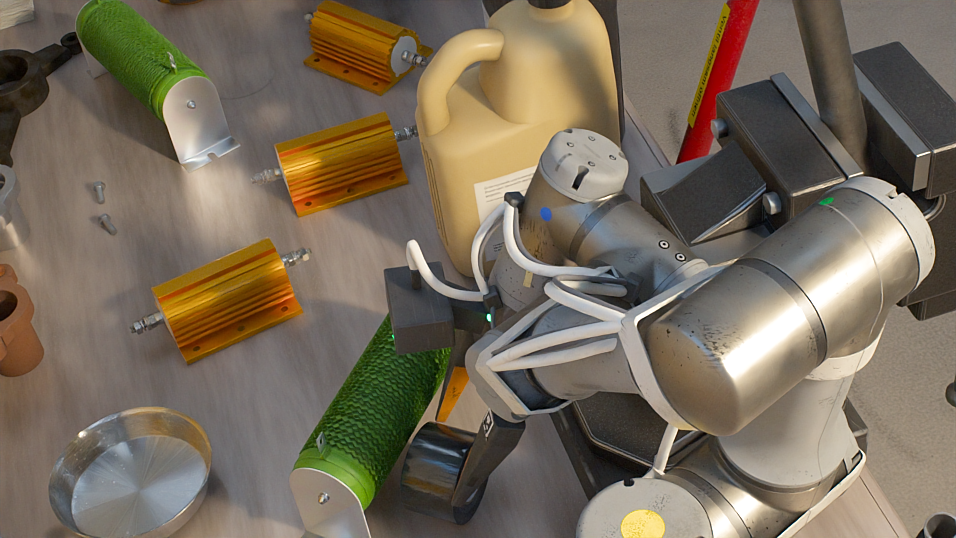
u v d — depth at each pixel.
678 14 3.252
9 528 1.328
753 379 0.762
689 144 1.710
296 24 1.856
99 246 1.593
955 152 1.115
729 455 0.964
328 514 1.246
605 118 1.392
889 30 3.119
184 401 1.414
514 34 1.342
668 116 3.001
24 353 1.452
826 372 0.855
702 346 0.759
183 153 1.674
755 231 1.150
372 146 1.588
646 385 0.808
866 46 3.089
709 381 0.761
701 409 0.776
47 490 1.354
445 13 1.834
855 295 0.795
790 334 0.774
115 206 1.639
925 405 2.390
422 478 1.228
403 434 1.256
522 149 1.378
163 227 1.603
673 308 0.793
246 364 1.440
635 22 3.249
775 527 0.979
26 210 1.653
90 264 1.574
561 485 1.289
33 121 1.774
